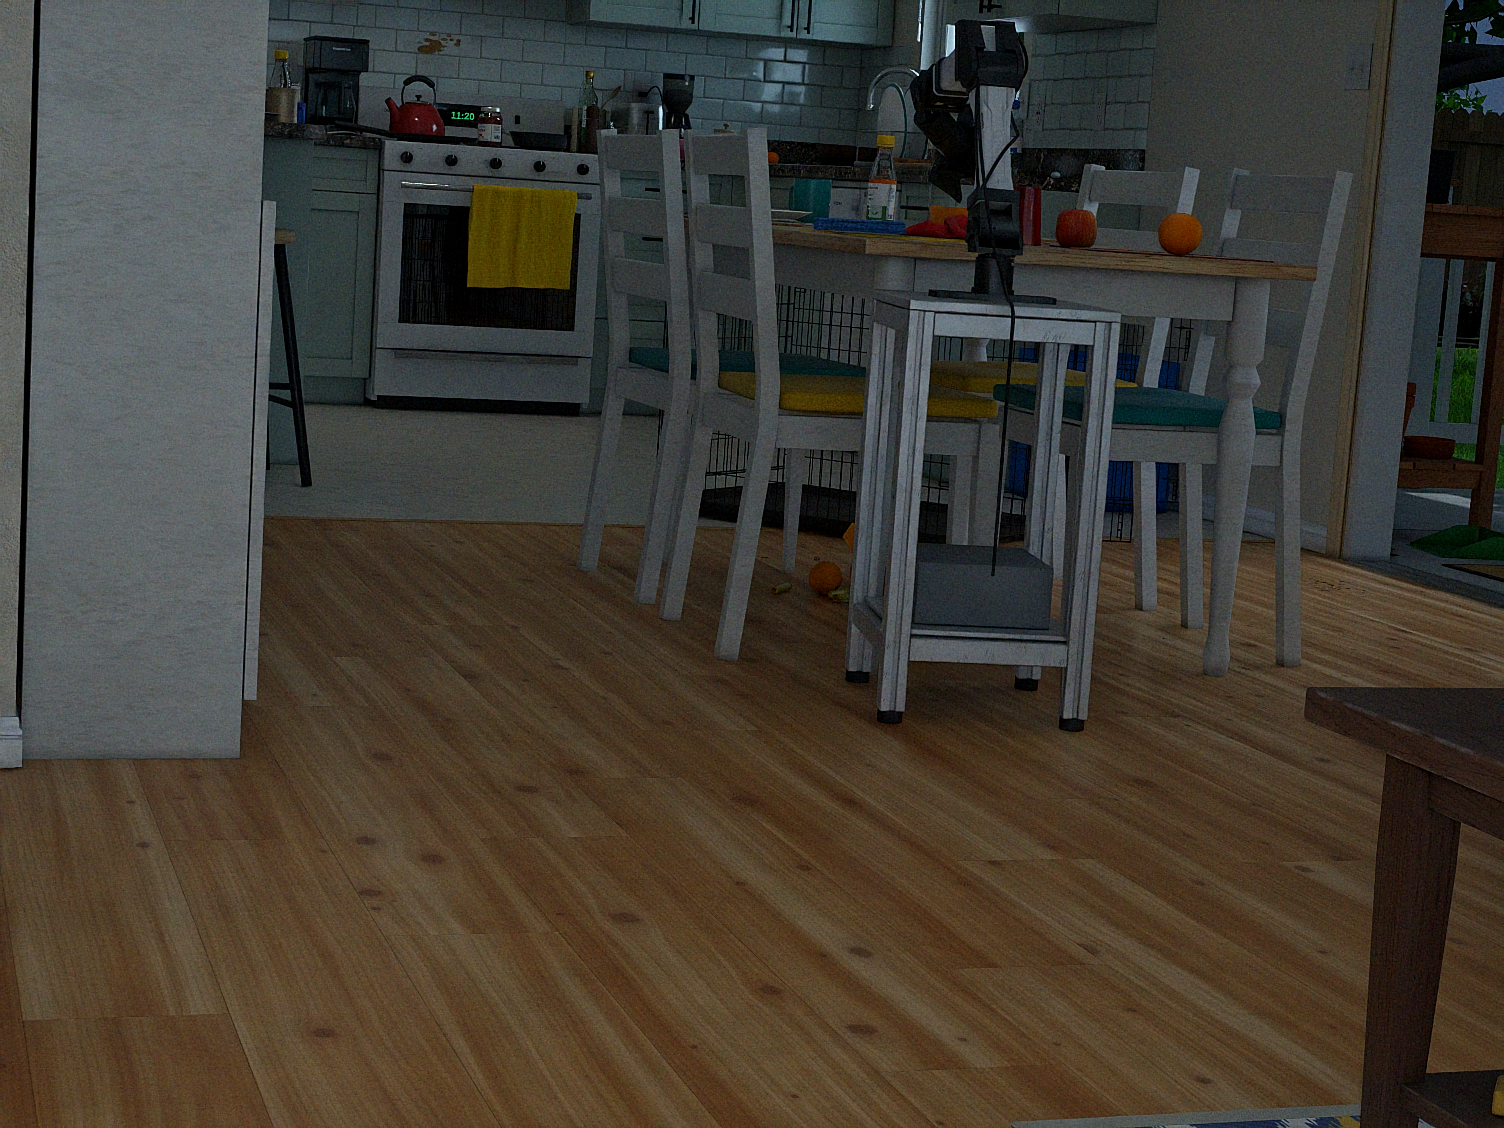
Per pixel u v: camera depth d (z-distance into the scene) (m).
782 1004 2.686
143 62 3.441
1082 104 8.118
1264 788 3.870
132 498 3.523
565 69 9.638
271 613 4.798
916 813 3.565
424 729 3.891
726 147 4.659
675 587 5.006
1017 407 5.159
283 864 3.093
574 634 4.789
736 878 3.166
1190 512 5.294
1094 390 4.118
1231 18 7.225
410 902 2.969
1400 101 6.444
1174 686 4.666
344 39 9.017
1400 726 1.995
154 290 3.490
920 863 3.296
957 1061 2.544
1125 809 3.672
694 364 5.159
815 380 4.720
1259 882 3.314
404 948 2.792
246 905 2.913
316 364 8.927
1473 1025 2.771
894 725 4.153
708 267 4.927
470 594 5.165
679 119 9.592
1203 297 4.678
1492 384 7.069
